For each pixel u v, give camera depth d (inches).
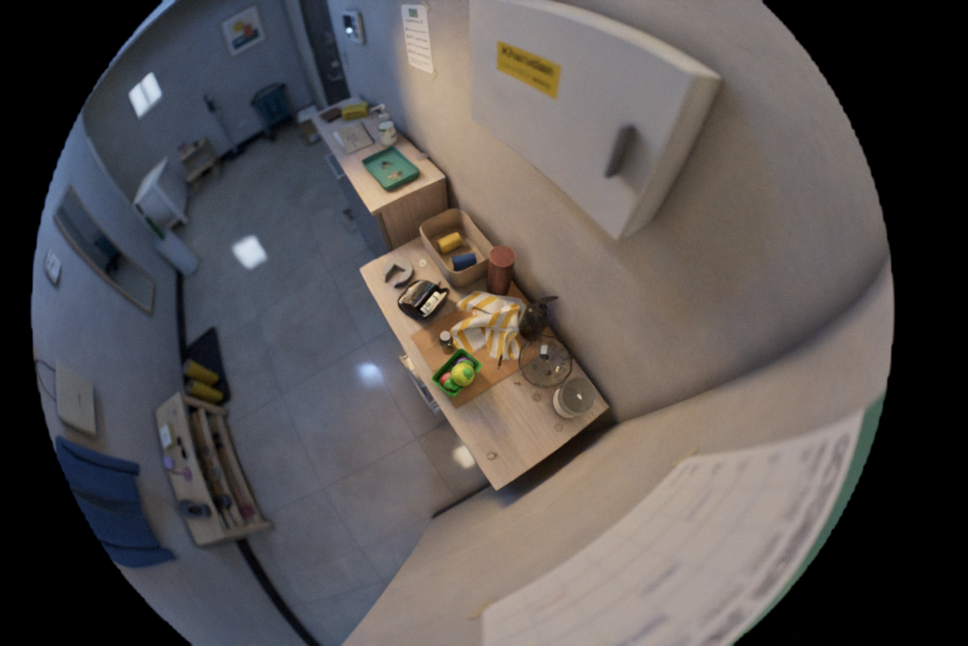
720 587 2.94
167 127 74.28
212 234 88.37
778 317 9.85
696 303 15.26
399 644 7.90
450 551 22.16
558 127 13.59
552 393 31.73
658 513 8.99
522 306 34.97
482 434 30.21
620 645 3.33
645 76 7.77
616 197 13.09
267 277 78.29
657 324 19.41
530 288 35.26
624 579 6.39
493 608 9.01
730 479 6.91
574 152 13.77
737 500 5.59
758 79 5.13
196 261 81.38
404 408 62.81
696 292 14.92
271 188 95.65
